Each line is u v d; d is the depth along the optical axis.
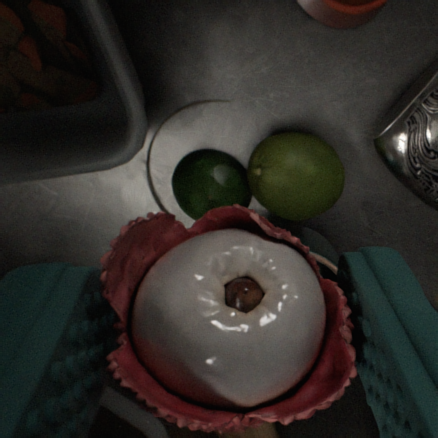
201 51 0.330
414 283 0.084
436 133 0.335
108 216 0.357
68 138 0.314
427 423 0.056
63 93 0.302
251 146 0.357
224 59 0.334
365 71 0.354
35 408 0.058
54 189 0.345
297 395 0.085
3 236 0.350
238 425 0.085
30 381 0.059
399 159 0.344
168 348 0.072
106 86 0.326
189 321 0.071
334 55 0.346
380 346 0.072
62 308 0.072
